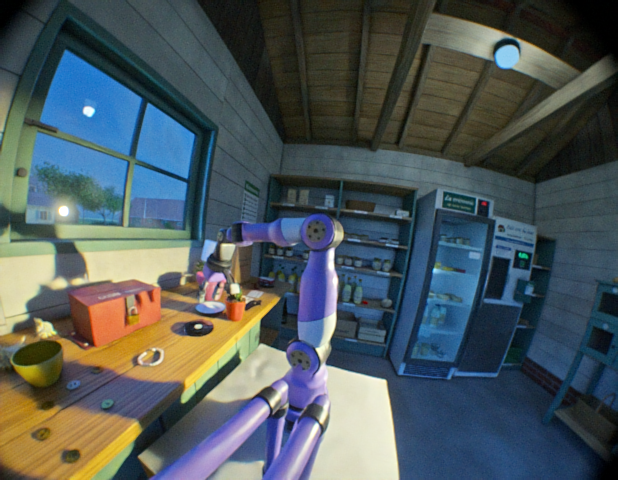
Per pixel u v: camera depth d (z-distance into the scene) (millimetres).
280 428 154
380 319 2107
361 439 310
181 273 931
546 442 555
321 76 1428
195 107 773
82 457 121
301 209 2022
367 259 2081
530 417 811
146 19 373
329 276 285
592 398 498
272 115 1687
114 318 383
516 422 816
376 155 1947
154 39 445
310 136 2037
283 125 2021
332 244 280
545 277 1351
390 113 1267
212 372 476
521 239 1228
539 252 1462
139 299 460
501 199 1666
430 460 722
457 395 1234
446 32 575
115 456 173
